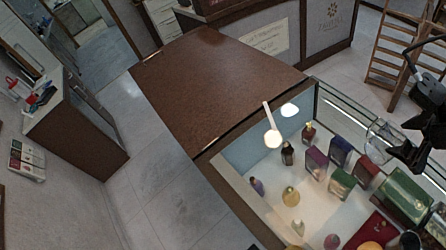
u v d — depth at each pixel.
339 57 2.166
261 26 1.294
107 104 2.042
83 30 3.778
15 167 0.628
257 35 1.333
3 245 0.420
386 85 1.878
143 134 1.775
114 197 1.505
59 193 0.911
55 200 0.846
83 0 3.257
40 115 0.831
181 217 1.430
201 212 1.444
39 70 1.063
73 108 0.997
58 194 0.897
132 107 1.962
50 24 1.960
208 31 0.957
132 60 2.451
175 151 1.669
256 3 1.104
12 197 0.560
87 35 3.473
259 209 0.546
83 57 2.847
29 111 0.847
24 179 0.676
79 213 1.006
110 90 2.168
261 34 1.350
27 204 0.632
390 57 2.200
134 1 1.665
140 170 1.605
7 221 0.487
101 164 1.440
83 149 1.227
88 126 1.164
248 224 0.530
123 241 1.304
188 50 0.878
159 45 2.241
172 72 0.803
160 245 1.345
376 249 0.453
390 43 2.355
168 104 0.710
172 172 1.584
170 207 1.462
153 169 1.603
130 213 1.444
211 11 0.948
